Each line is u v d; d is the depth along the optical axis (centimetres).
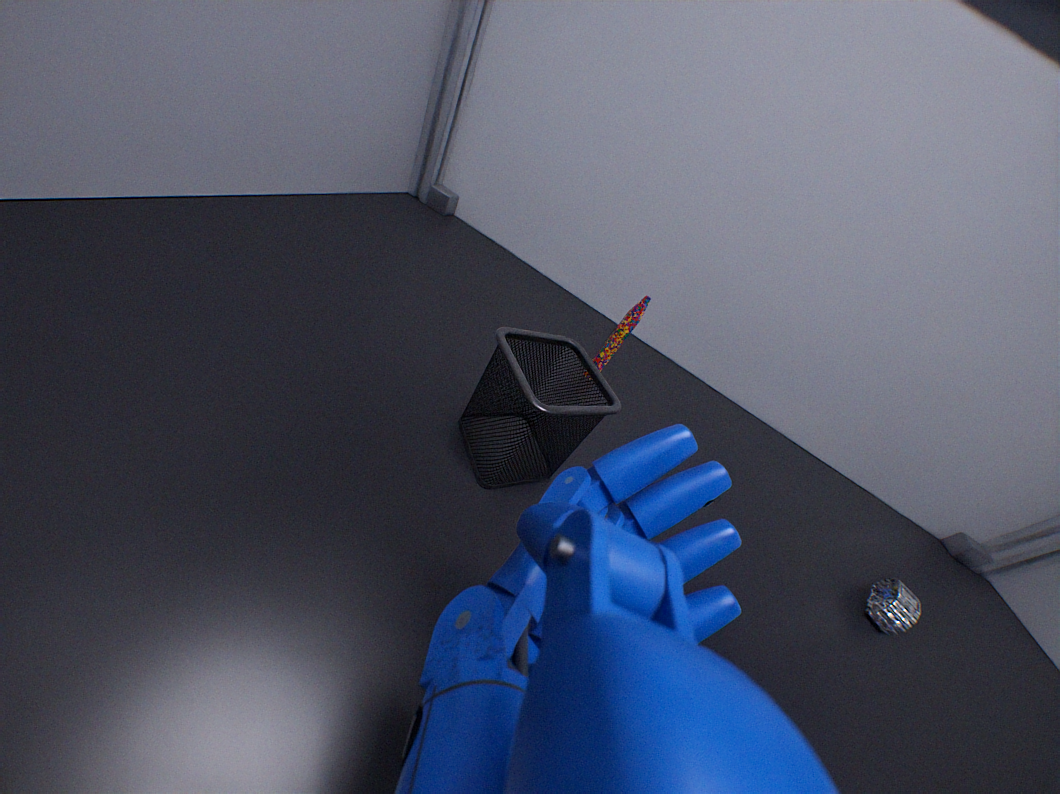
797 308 54.8
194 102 31.2
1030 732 37.3
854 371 56.3
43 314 21.3
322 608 17.7
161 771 12.6
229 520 18.5
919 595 46.8
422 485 24.9
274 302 30.5
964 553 60.7
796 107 44.3
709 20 43.3
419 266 46.6
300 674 15.8
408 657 17.9
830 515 51.2
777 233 51.1
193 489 18.7
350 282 37.4
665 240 56.4
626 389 49.3
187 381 22.4
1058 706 43.5
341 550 19.9
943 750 30.0
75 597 14.4
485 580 22.4
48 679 12.8
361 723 15.6
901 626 35.9
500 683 6.1
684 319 61.3
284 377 25.8
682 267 57.5
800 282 53.0
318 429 24.3
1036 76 37.2
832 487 58.8
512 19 49.6
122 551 15.9
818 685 28.7
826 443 63.3
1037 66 36.9
